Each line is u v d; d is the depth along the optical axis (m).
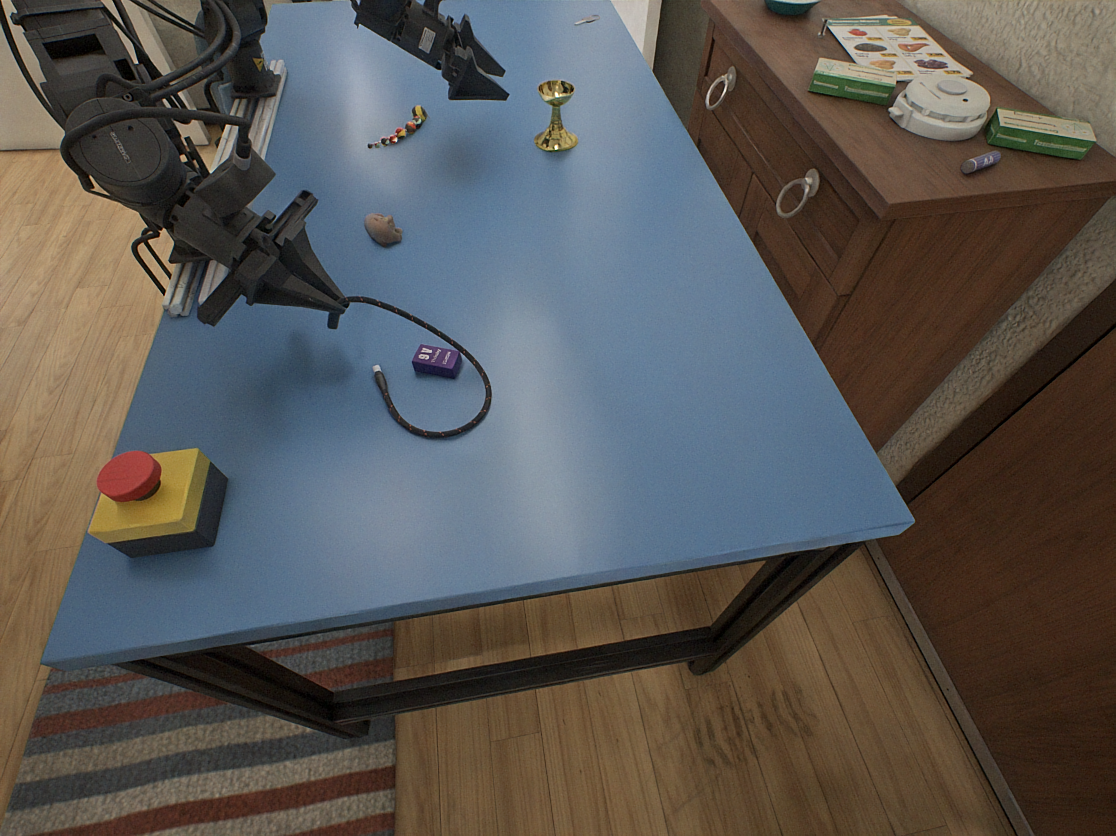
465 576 0.455
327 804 0.953
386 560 0.463
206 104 2.244
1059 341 0.764
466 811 0.955
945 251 0.704
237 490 0.499
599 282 0.667
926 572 1.068
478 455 0.523
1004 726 0.936
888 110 0.702
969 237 0.691
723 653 0.954
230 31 0.801
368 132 0.865
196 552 0.465
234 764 0.987
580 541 0.474
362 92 0.942
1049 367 0.783
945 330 0.846
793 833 0.941
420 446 0.528
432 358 0.570
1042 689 0.856
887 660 1.103
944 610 1.035
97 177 0.395
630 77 0.984
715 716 1.043
